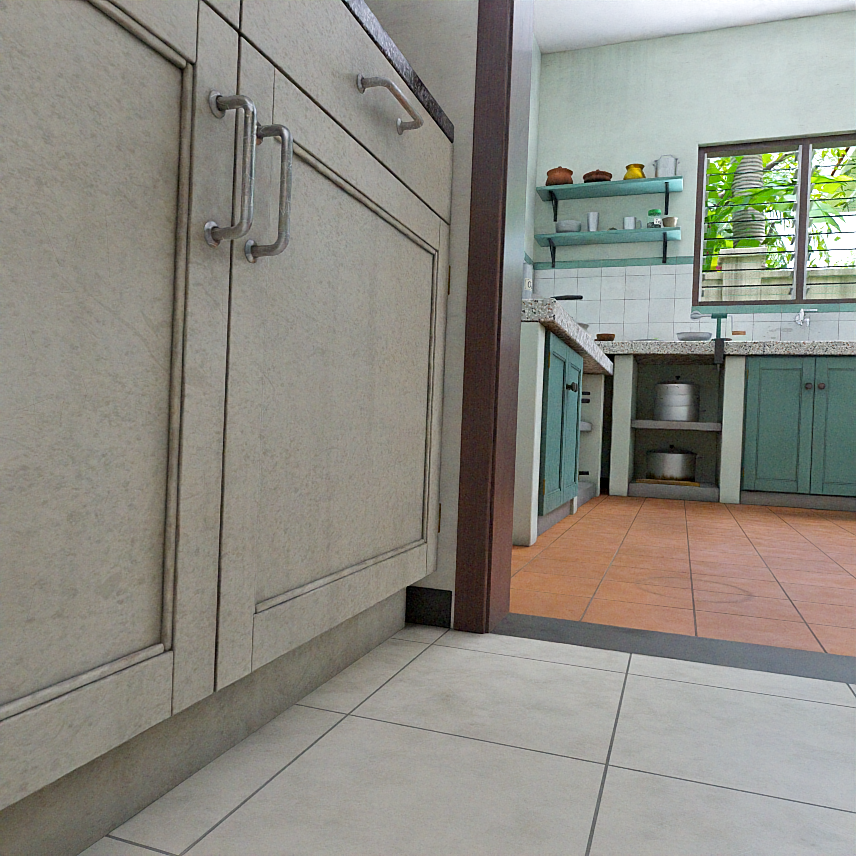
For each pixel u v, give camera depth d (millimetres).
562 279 4579
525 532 2089
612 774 714
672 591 1566
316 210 776
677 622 1307
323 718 821
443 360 1186
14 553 438
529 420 2088
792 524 2915
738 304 4279
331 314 819
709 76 4297
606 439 4486
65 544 474
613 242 4444
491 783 686
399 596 1174
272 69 670
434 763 722
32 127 438
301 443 766
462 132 1212
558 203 4601
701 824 628
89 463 491
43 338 451
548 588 1547
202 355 589
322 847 572
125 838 573
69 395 472
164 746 638
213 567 615
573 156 4570
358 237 878
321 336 799
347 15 810
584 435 3844
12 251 428
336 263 826
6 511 431
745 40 4231
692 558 2003
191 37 561
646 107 4420
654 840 600
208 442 601
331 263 814
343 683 934
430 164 1089
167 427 564
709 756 763
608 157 4496
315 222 775
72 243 470
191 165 569
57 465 466
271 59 669
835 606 1485
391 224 972
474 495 1186
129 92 512
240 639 658
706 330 4283
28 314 440
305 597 772
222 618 630
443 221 1159
